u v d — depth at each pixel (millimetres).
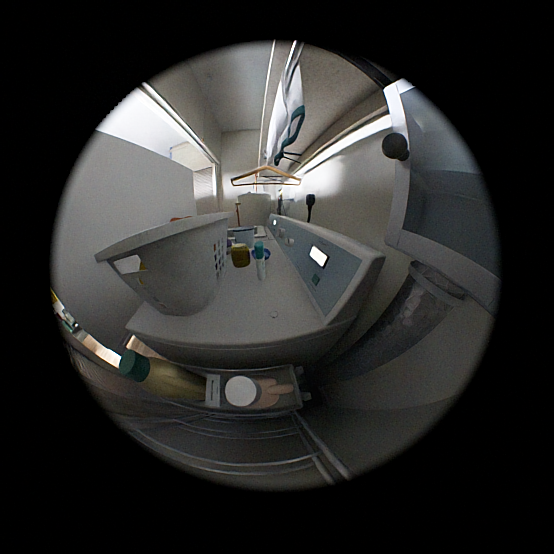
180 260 144
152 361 104
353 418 126
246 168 1386
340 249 201
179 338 159
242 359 227
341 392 310
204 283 217
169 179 472
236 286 330
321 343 250
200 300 219
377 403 118
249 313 243
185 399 103
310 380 444
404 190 64
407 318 89
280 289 319
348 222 343
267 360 252
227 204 1635
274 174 958
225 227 334
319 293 245
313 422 206
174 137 625
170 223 97
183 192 684
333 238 226
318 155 388
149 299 154
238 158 1267
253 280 359
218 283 309
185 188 699
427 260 55
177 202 634
